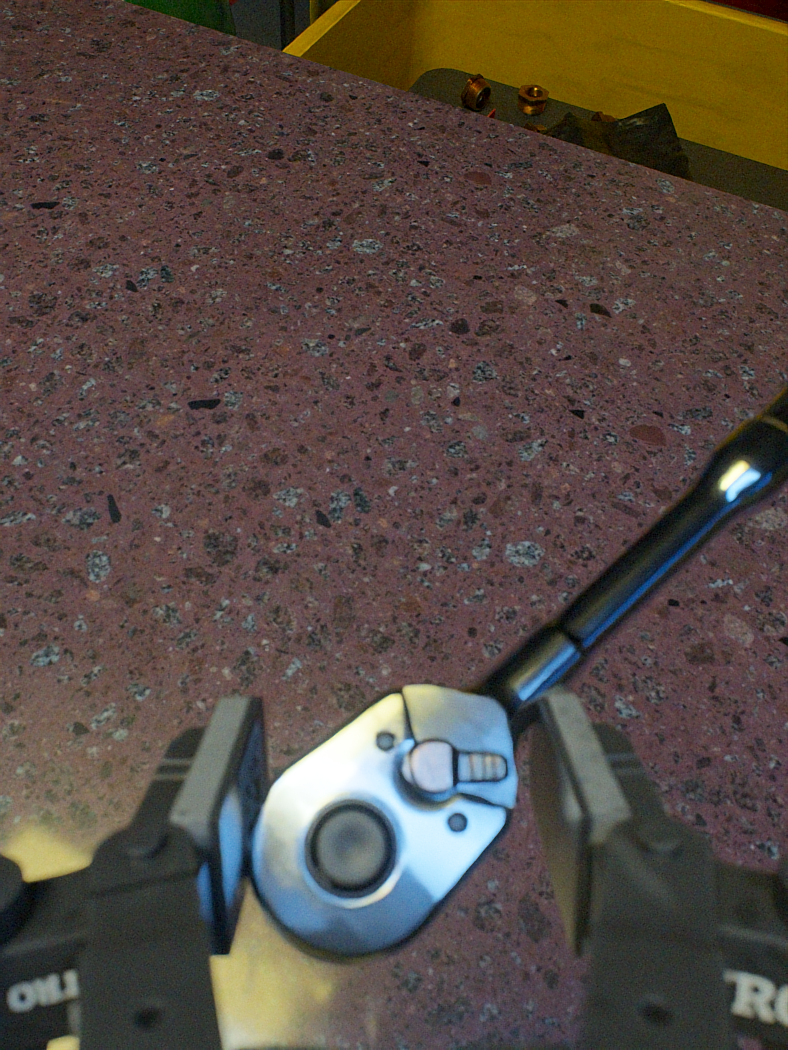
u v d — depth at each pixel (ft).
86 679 1.424
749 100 4.068
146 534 1.592
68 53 2.513
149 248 2.046
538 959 1.228
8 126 2.289
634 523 1.676
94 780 1.332
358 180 2.251
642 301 2.049
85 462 1.677
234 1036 1.152
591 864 0.354
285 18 7.100
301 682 1.445
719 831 1.347
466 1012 1.185
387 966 1.211
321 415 1.783
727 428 1.834
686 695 1.476
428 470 1.718
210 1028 0.229
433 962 1.217
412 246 2.112
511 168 2.324
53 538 1.574
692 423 1.836
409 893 0.402
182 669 1.445
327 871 0.401
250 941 1.218
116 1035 0.227
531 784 0.479
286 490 1.669
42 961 0.306
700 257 2.158
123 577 1.537
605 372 1.906
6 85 2.398
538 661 0.453
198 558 1.569
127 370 1.820
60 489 1.637
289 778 0.420
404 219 2.170
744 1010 0.310
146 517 1.613
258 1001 1.177
